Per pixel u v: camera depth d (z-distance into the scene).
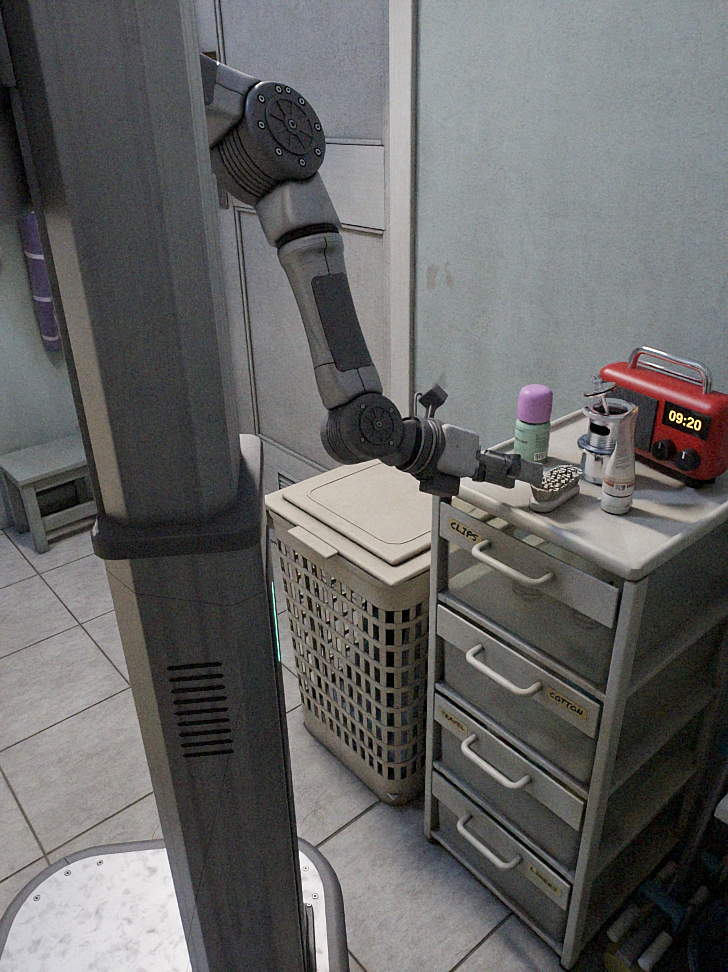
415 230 1.396
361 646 1.257
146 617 0.523
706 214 0.983
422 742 1.464
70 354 0.479
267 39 1.695
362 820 1.380
